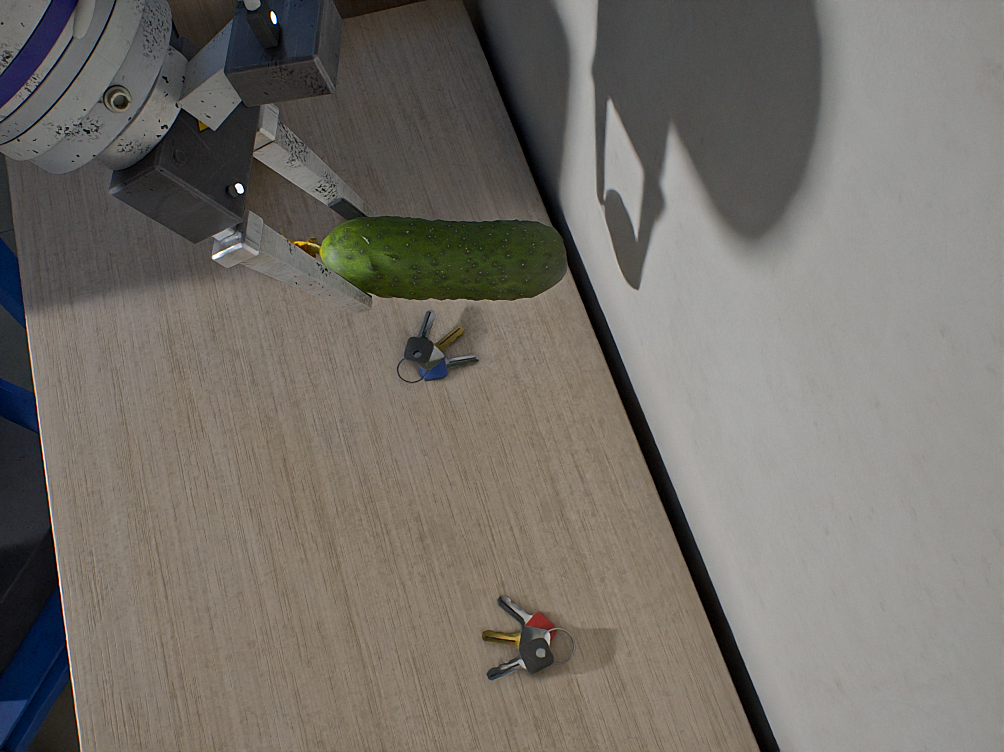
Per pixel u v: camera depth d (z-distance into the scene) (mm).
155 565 601
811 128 335
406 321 672
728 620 589
